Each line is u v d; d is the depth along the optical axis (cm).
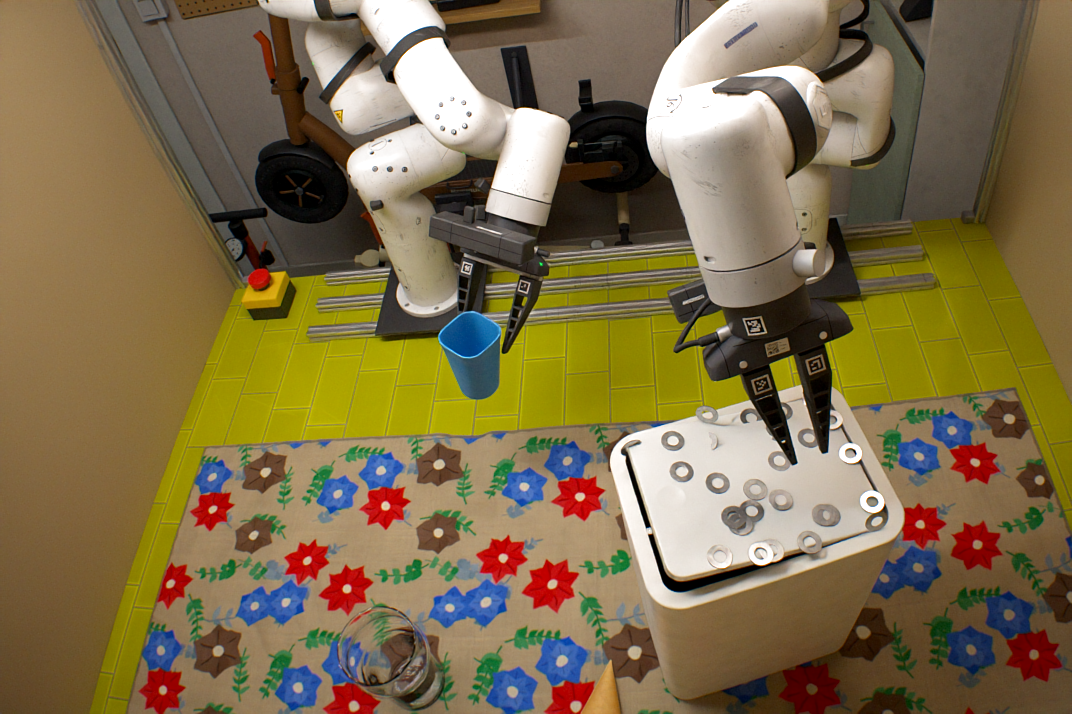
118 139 111.5
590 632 91.2
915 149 185.0
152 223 119.0
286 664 91.1
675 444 67.9
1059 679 78.5
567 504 104.7
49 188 95.5
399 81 90.2
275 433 118.4
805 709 81.6
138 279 114.1
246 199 245.4
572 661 88.9
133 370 110.4
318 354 129.5
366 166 110.7
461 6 189.9
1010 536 92.8
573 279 132.9
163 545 105.0
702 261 54.2
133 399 109.5
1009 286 122.9
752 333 54.5
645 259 137.3
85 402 98.6
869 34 204.4
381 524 105.2
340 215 251.0
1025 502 95.8
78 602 89.8
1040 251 112.9
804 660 84.1
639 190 246.0
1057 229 106.8
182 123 224.1
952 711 78.5
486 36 207.9
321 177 197.5
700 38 65.7
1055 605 85.1
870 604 89.5
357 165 111.0
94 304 103.1
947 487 99.3
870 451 67.2
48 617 83.4
